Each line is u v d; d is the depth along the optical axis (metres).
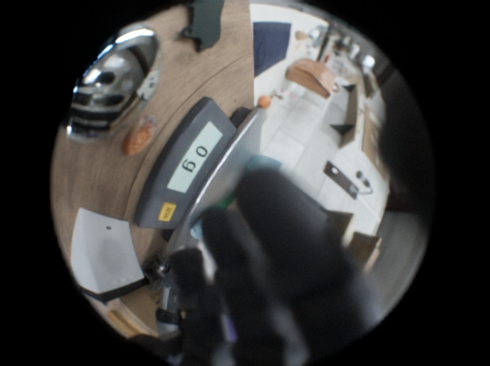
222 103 0.165
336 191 0.684
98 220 0.055
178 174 0.140
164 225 0.157
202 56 0.070
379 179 0.642
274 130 0.756
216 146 0.167
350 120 0.620
